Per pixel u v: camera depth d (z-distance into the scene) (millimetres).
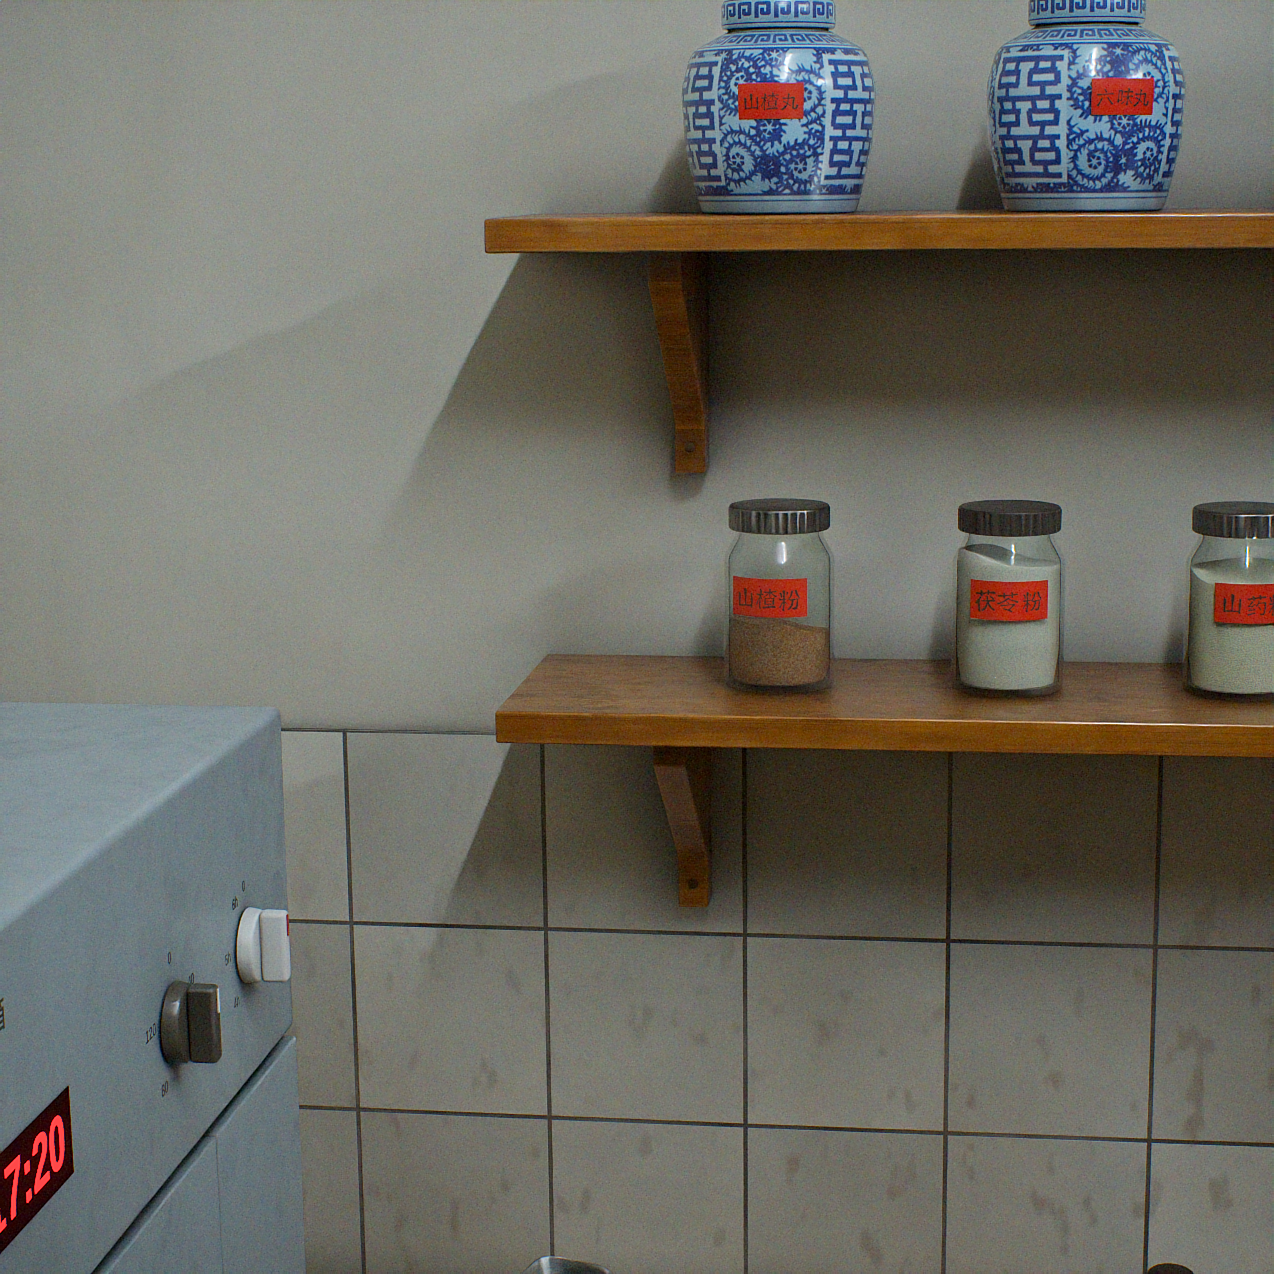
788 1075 1852
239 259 1802
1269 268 1704
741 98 1572
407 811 1855
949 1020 1827
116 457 1843
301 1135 1915
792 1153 1862
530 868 1850
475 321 1787
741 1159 1869
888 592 1782
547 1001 1867
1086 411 1739
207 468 1834
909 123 1720
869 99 1602
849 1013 1836
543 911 1854
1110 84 1538
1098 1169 1832
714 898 1834
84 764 1060
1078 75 1540
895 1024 1833
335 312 1800
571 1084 1877
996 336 1738
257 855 1137
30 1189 864
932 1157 1848
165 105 1789
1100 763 1776
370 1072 1897
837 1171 1860
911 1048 1835
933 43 1708
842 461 1769
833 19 1607
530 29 1743
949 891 1809
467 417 1801
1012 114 1570
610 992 1859
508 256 1775
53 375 1838
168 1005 1003
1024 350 1737
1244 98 1686
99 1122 933
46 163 1809
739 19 1594
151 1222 992
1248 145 1691
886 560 1778
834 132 1581
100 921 932
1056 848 1792
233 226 1798
